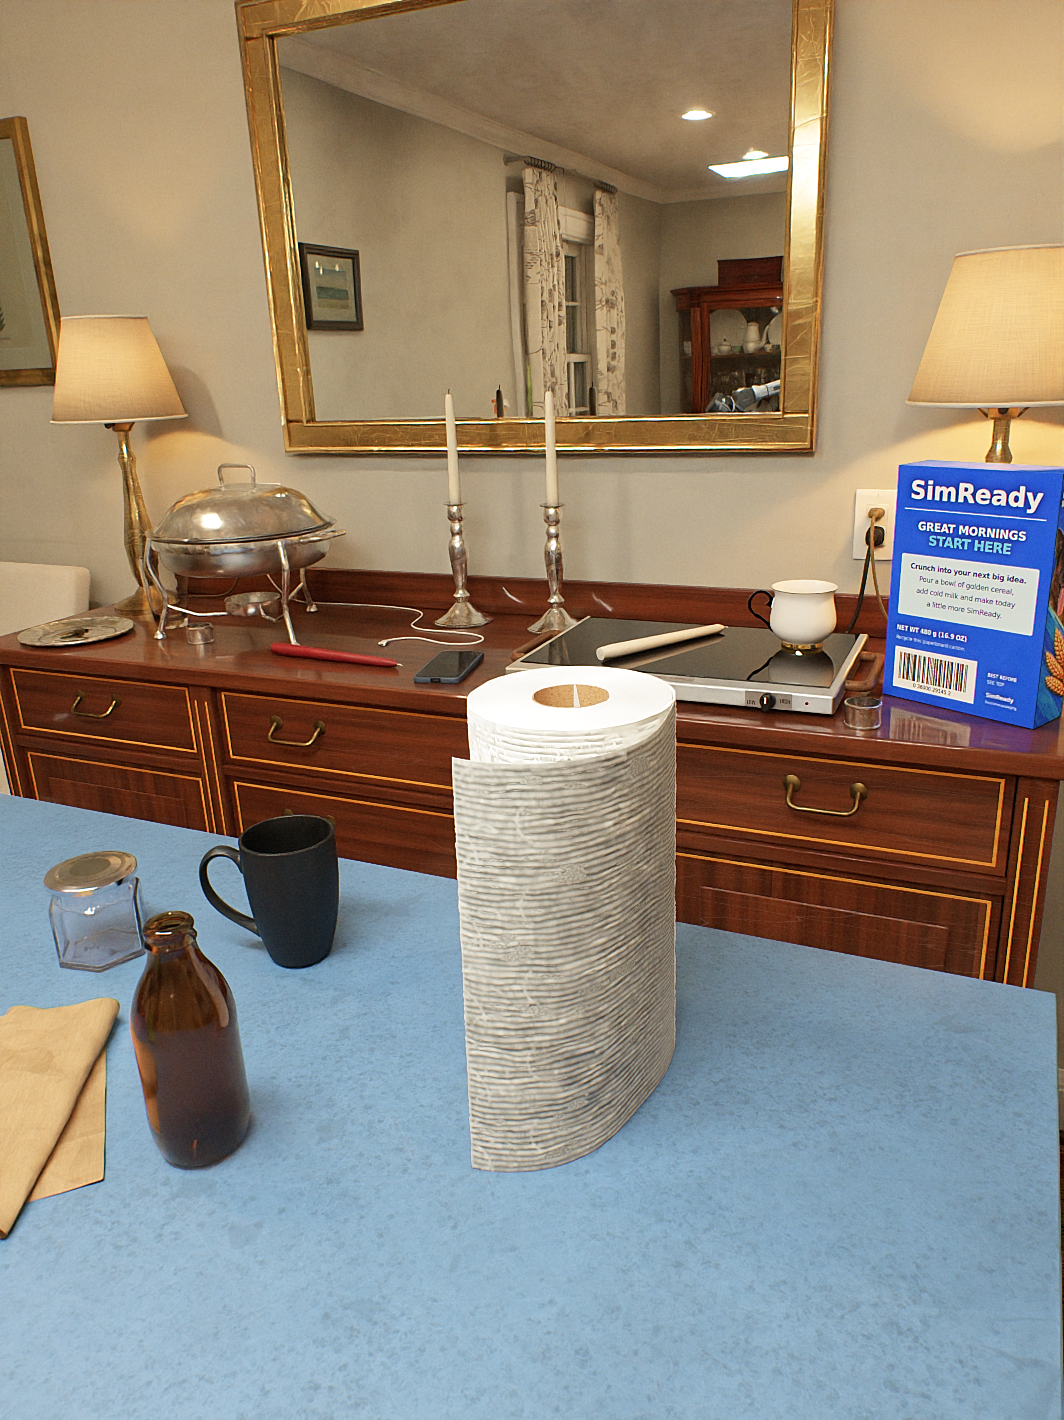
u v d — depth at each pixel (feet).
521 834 2.005
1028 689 4.179
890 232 5.121
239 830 5.923
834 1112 2.350
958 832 4.243
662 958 2.368
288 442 6.796
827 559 5.725
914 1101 2.374
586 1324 1.859
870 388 5.373
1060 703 4.308
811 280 5.245
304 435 6.748
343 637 6.100
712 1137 2.290
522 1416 1.702
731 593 5.867
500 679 2.497
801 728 4.327
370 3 5.725
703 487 5.884
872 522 5.368
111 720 6.077
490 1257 2.007
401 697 5.079
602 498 6.150
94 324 6.276
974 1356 1.771
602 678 2.472
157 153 6.666
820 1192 2.129
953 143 4.903
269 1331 1.871
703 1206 2.106
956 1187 2.127
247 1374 1.793
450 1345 1.830
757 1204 2.105
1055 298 4.212
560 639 5.390
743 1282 1.930
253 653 5.834
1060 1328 1.816
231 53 6.250
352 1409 1.725
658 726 2.225
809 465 5.613
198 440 7.225
